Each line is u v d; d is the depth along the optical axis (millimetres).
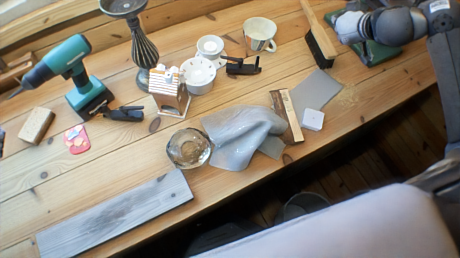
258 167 670
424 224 125
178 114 715
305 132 723
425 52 902
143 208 589
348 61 850
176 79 596
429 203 132
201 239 1154
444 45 363
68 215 589
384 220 126
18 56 669
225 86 777
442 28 355
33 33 626
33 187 614
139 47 614
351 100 780
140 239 578
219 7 919
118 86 757
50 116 683
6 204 586
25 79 495
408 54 888
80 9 646
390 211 129
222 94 764
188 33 865
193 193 632
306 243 122
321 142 712
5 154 643
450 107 405
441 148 1203
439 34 361
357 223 127
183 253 1133
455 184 178
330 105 767
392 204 132
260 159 680
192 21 892
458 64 362
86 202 606
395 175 1583
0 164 630
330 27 919
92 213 576
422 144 1306
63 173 636
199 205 620
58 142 669
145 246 1354
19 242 551
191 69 740
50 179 626
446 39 356
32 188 611
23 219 574
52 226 575
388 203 134
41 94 733
